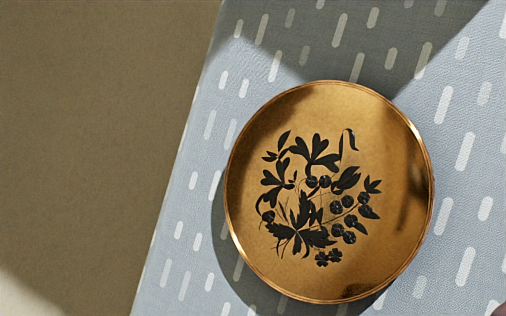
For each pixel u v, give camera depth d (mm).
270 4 217
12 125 332
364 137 178
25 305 384
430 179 168
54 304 408
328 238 181
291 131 192
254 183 198
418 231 169
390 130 175
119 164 423
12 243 359
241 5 224
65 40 347
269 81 214
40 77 339
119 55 390
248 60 220
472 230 171
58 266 400
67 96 361
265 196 195
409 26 187
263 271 195
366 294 175
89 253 424
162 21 417
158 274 233
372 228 174
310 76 205
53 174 371
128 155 429
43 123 351
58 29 340
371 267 174
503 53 171
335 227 180
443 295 174
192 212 227
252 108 217
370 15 195
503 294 165
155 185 470
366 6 196
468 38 177
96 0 358
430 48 183
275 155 194
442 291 174
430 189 168
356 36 197
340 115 184
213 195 223
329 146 184
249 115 217
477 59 175
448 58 180
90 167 398
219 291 217
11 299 372
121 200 438
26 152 347
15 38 317
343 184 180
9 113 328
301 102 192
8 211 348
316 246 183
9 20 311
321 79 203
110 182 421
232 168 206
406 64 187
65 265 406
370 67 193
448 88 179
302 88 194
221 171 222
